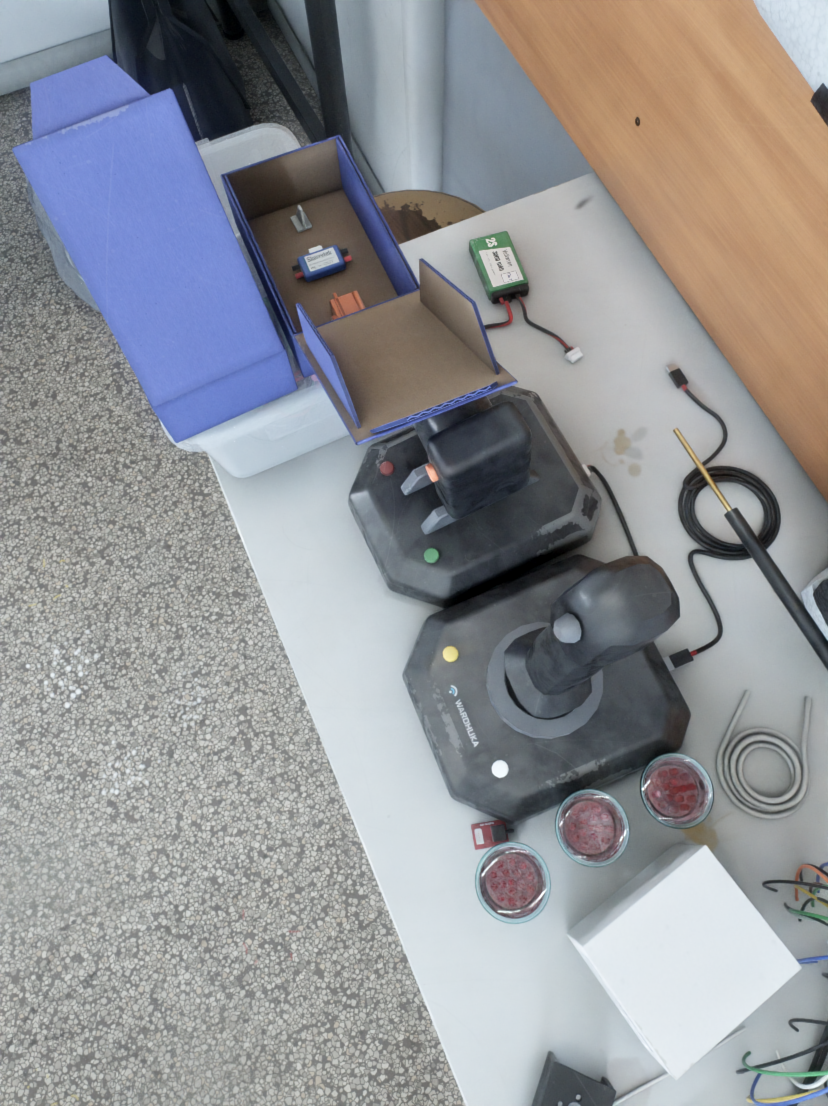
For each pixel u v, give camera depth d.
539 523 0.585
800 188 0.525
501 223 0.754
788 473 0.653
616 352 0.699
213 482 1.494
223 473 0.665
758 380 0.651
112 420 1.548
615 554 0.631
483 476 0.478
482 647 0.563
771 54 0.502
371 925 1.217
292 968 1.198
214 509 1.474
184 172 0.443
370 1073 1.147
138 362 0.479
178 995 1.189
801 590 0.617
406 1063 1.150
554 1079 0.482
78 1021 1.179
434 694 0.557
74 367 1.594
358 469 0.664
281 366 0.521
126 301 0.462
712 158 0.594
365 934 1.212
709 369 0.690
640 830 0.557
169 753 1.317
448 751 0.547
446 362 0.436
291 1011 1.178
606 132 0.714
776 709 0.585
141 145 0.431
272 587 0.628
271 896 1.235
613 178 0.734
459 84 1.214
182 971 1.200
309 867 1.248
